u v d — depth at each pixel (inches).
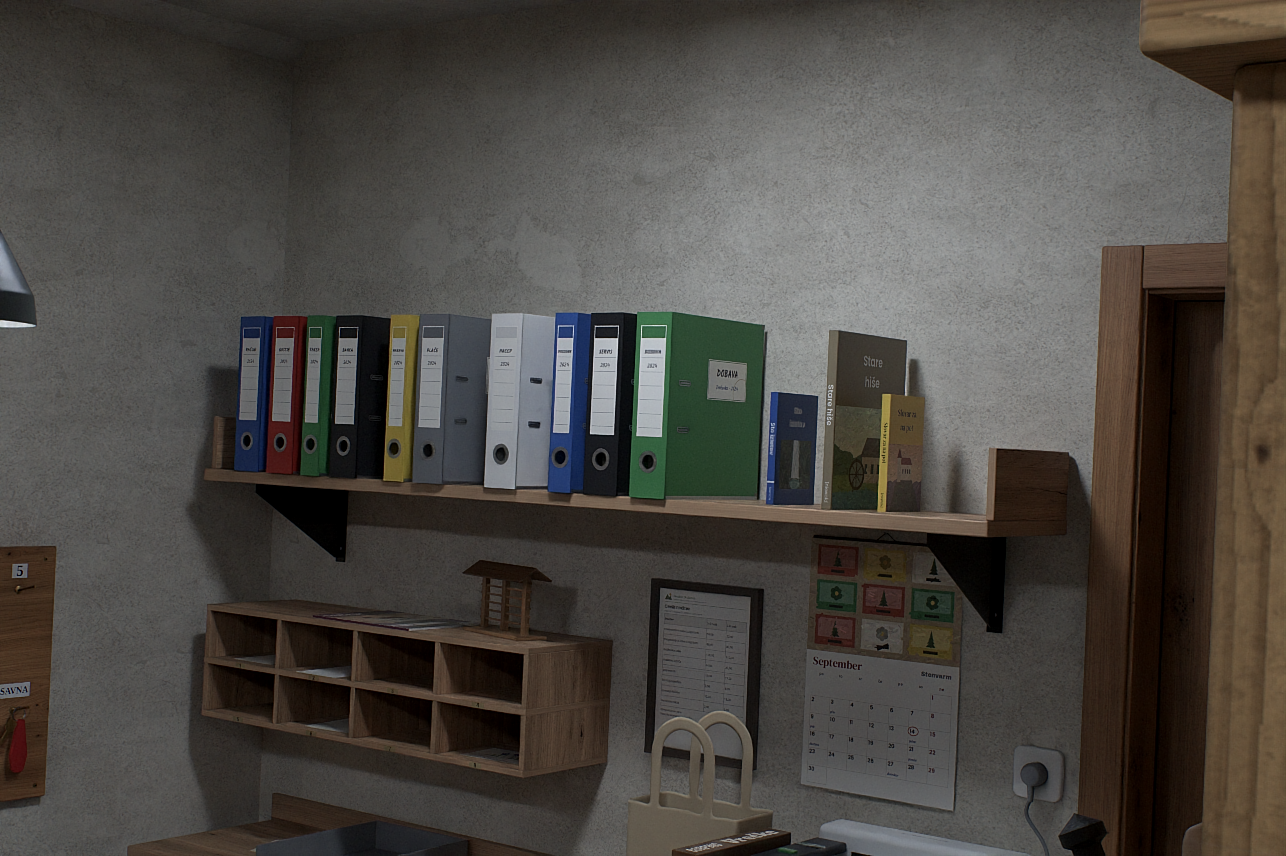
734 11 131.85
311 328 140.64
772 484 118.63
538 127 142.95
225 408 155.70
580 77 140.50
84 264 143.83
